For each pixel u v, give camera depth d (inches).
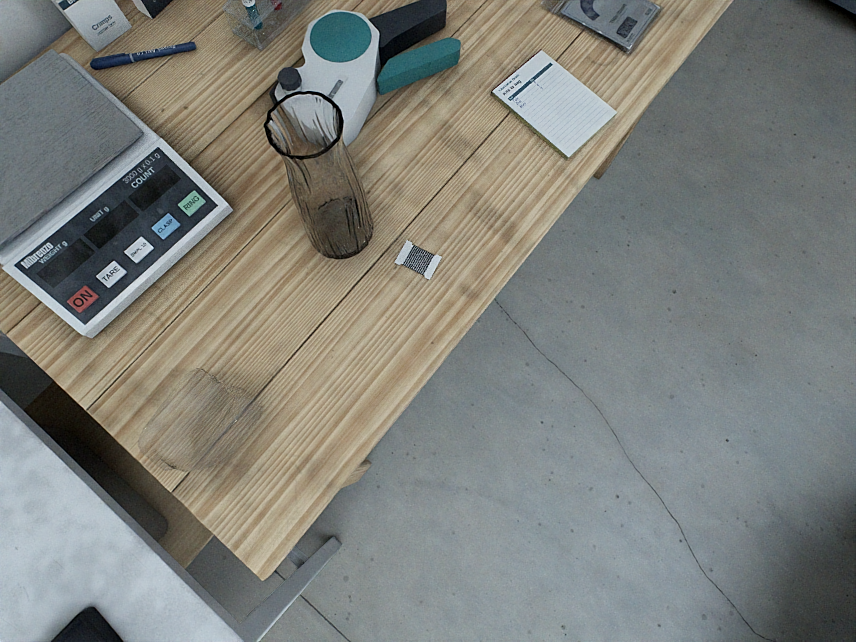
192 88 25.79
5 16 24.41
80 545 21.35
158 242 22.07
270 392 21.69
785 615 48.04
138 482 38.52
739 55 65.64
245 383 21.77
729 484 51.17
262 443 21.11
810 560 49.39
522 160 24.97
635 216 59.15
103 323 21.78
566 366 54.20
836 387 54.06
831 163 61.50
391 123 25.41
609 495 50.70
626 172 60.72
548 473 51.19
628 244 58.17
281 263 23.29
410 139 25.18
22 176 21.03
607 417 52.81
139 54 25.79
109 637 20.02
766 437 52.51
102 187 21.50
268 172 24.55
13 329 22.23
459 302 22.93
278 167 24.64
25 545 21.33
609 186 60.16
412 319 22.68
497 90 25.69
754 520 50.28
